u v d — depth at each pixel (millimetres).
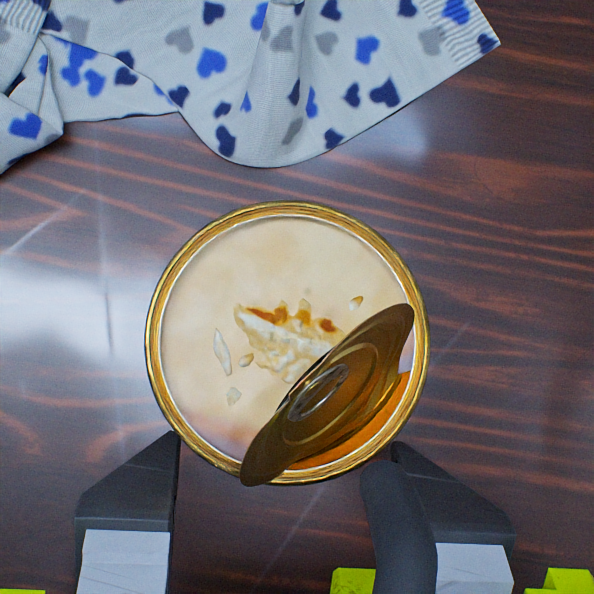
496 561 278
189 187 393
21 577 381
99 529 275
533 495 393
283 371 318
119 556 269
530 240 399
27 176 389
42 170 390
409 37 398
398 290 322
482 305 396
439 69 398
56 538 382
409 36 398
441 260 396
